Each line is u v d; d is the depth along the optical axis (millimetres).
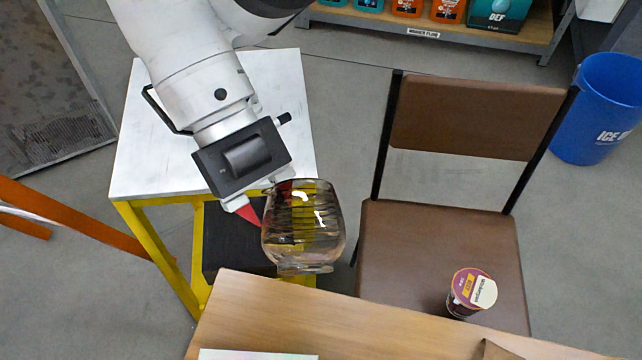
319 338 672
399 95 902
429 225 1114
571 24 2068
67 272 1511
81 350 1366
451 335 677
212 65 407
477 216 1131
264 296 708
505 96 861
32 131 1607
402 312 696
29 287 1479
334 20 2209
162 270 1058
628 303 1475
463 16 2170
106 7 2370
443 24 2131
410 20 2145
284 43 2220
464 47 2222
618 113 1535
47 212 915
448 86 861
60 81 1514
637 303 1476
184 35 400
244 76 436
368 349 664
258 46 2204
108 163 1777
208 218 1351
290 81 965
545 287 1503
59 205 945
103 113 1693
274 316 690
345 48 2204
